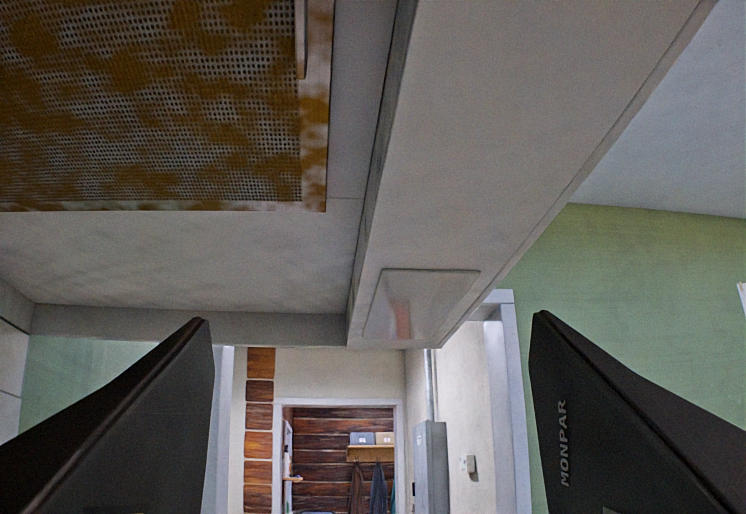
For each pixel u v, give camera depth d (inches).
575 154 8.11
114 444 2.14
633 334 61.71
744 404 58.55
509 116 7.27
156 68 7.49
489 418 71.90
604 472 2.34
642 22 5.34
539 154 8.16
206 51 7.26
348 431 240.04
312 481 229.04
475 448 77.56
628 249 66.99
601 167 60.72
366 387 145.23
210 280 16.87
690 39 5.46
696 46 39.95
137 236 13.71
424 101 7.01
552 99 6.87
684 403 2.11
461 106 7.10
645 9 5.14
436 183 9.04
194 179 10.62
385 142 8.34
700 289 65.50
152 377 2.65
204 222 13.08
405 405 143.95
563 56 6.06
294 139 9.47
